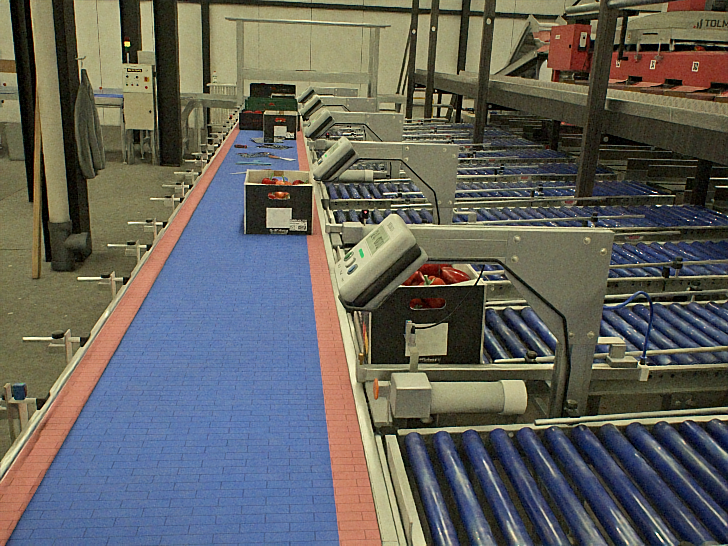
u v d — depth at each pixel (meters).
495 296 2.597
